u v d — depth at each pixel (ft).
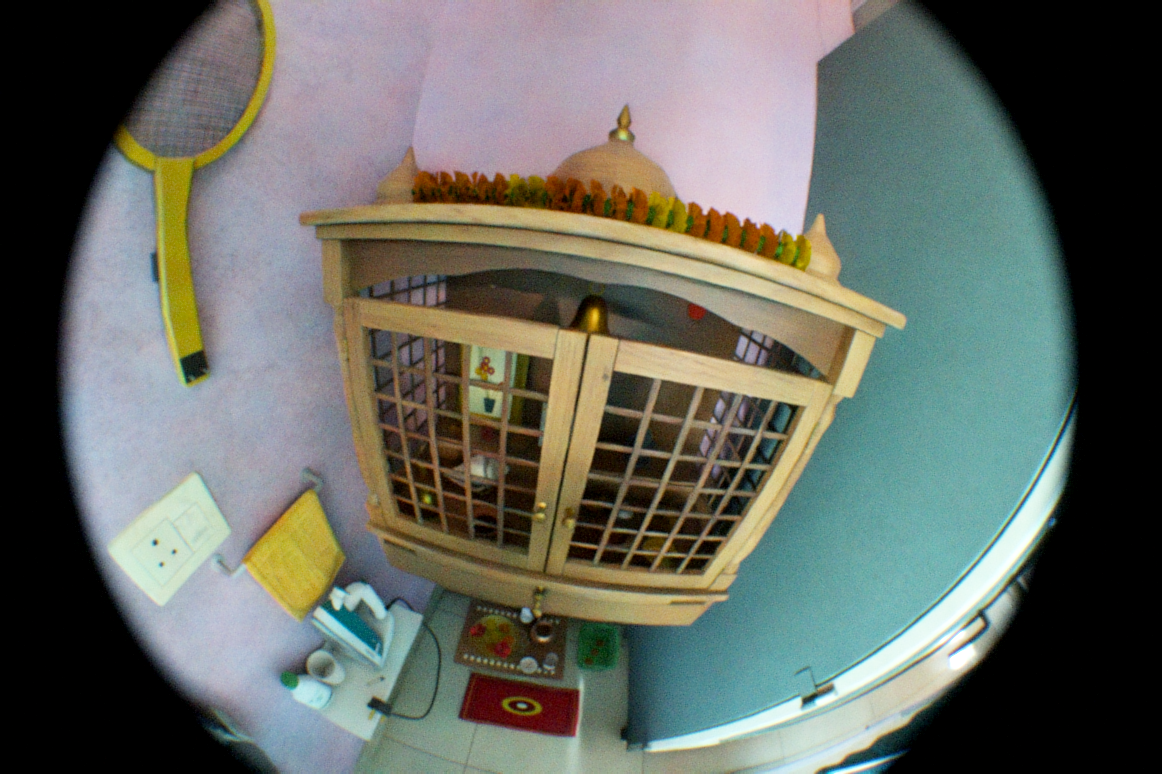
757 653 1.053
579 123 1.515
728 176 1.522
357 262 0.932
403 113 1.413
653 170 0.986
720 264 0.704
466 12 1.197
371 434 1.144
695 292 0.855
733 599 1.497
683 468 2.025
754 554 1.481
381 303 0.919
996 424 0.328
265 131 0.639
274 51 0.426
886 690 1.447
